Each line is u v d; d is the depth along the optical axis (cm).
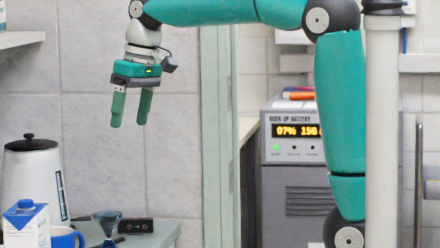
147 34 196.8
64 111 243.6
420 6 391.8
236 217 245.9
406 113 399.2
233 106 241.7
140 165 242.6
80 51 240.6
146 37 196.5
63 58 241.6
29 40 228.7
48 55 242.1
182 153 240.4
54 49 241.6
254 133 407.3
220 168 238.1
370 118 158.0
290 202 361.5
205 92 235.9
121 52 239.0
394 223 160.4
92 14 238.7
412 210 404.7
